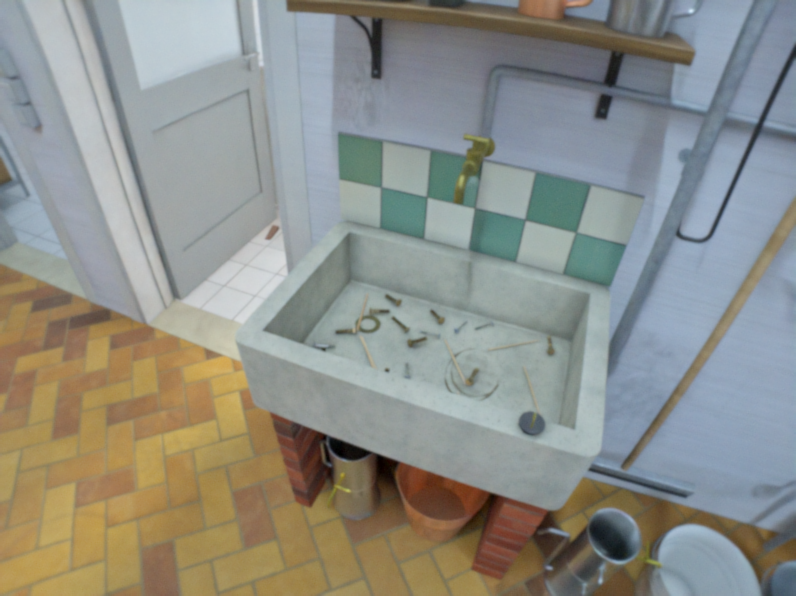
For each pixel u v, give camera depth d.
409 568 1.344
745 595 1.093
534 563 1.362
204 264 2.330
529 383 1.076
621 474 1.239
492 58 0.895
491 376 1.095
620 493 1.552
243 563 1.322
